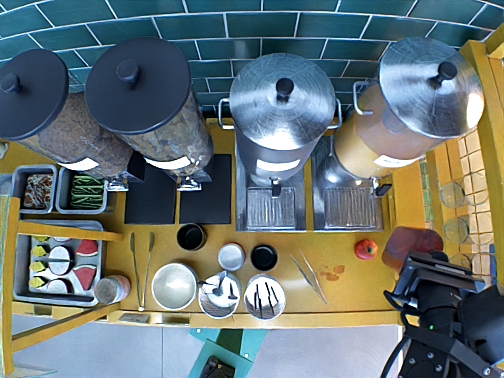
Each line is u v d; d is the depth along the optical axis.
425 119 0.424
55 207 0.864
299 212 0.900
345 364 1.598
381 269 0.873
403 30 0.569
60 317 0.850
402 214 0.865
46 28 0.543
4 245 0.436
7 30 0.525
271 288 0.826
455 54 0.448
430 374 0.218
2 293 0.422
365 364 1.594
